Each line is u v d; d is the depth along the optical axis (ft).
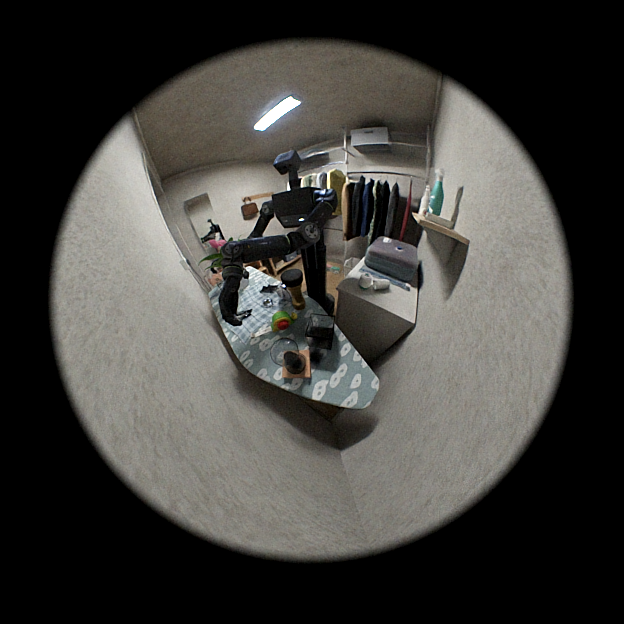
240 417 0.520
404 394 0.745
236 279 0.933
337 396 0.810
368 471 0.269
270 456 0.329
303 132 2.033
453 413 0.179
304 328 1.338
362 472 0.289
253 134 1.573
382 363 2.053
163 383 0.220
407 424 0.427
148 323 0.317
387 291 1.881
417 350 1.008
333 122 1.394
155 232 0.738
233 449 0.237
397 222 3.964
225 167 2.963
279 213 1.990
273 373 0.998
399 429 0.452
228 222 4.864
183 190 2.211
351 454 0.599
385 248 2.127
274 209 1.955
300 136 2.313
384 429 0.596
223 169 2.968
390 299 1.744
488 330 0.201
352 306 2.156
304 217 1.895
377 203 3.138
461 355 0.355
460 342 0.412
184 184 2.072
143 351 0.200
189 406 0.267
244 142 1.878
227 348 1.512
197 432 0.184
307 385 0.905
